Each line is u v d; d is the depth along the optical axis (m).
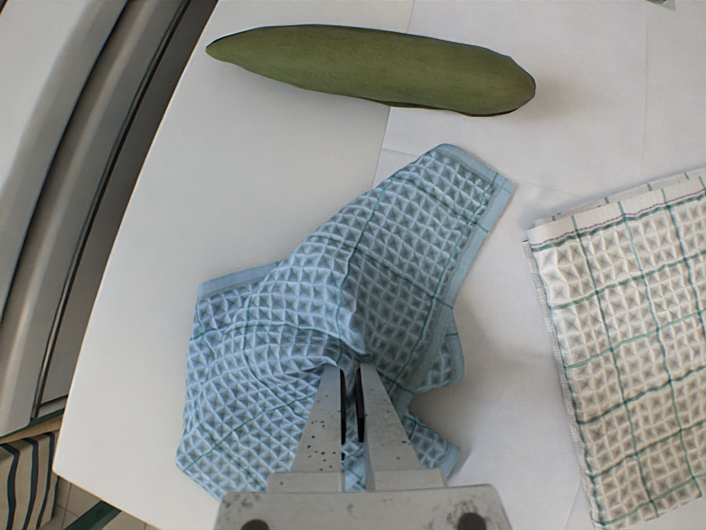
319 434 0.120
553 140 0.199
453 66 0.166
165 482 0.199
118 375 0.203
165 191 0.207
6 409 0.208
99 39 0.201
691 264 0.178
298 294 0.173
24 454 0.930
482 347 0.195
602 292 0.179
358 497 0.079
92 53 0.201
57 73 0.185
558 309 0.177
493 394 0.193
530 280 0.196
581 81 0.200
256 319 0.174
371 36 0.171
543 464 0.190
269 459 0.188
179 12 0.246
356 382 0.152
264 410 0.181
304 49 0.175
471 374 0.194
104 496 0.200
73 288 0.243
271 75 0.190
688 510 0.184
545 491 0.189
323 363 0.160
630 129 0.197
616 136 0.197
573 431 0.185
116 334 0.204
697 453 0.172
